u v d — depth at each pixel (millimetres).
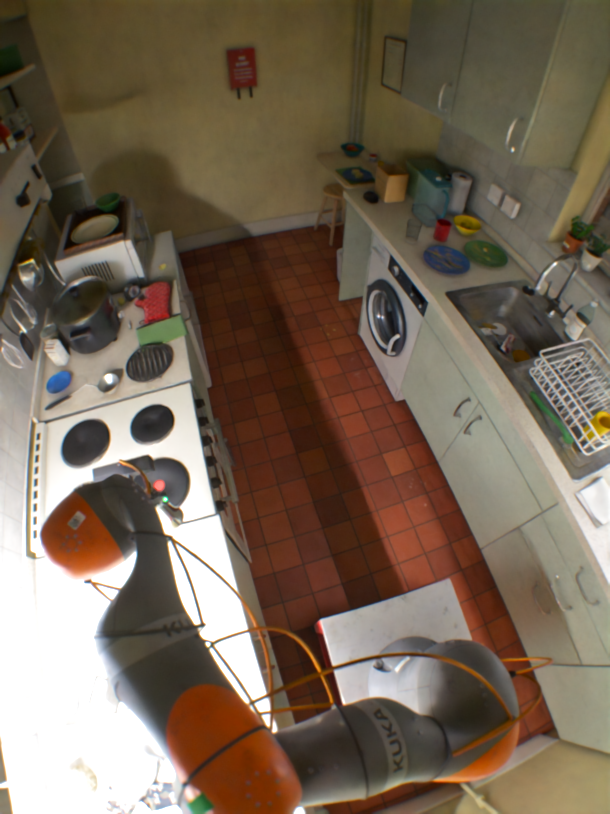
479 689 483
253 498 2031
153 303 1508
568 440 1132
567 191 1267
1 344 421
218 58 2006
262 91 2287
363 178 2470
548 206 1393
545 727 1340
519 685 1466
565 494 1069
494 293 1600
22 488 1039
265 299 2853
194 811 276
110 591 944
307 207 3255
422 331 1760
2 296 461
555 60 826
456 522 1930
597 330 1361
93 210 1626
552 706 1252
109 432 1220
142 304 1513
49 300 1541
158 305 1500
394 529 1923
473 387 1475
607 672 941
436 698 505
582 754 1009
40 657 826
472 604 1698
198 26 1788
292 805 286
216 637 889
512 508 1388
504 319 1725
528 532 1310
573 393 1282
